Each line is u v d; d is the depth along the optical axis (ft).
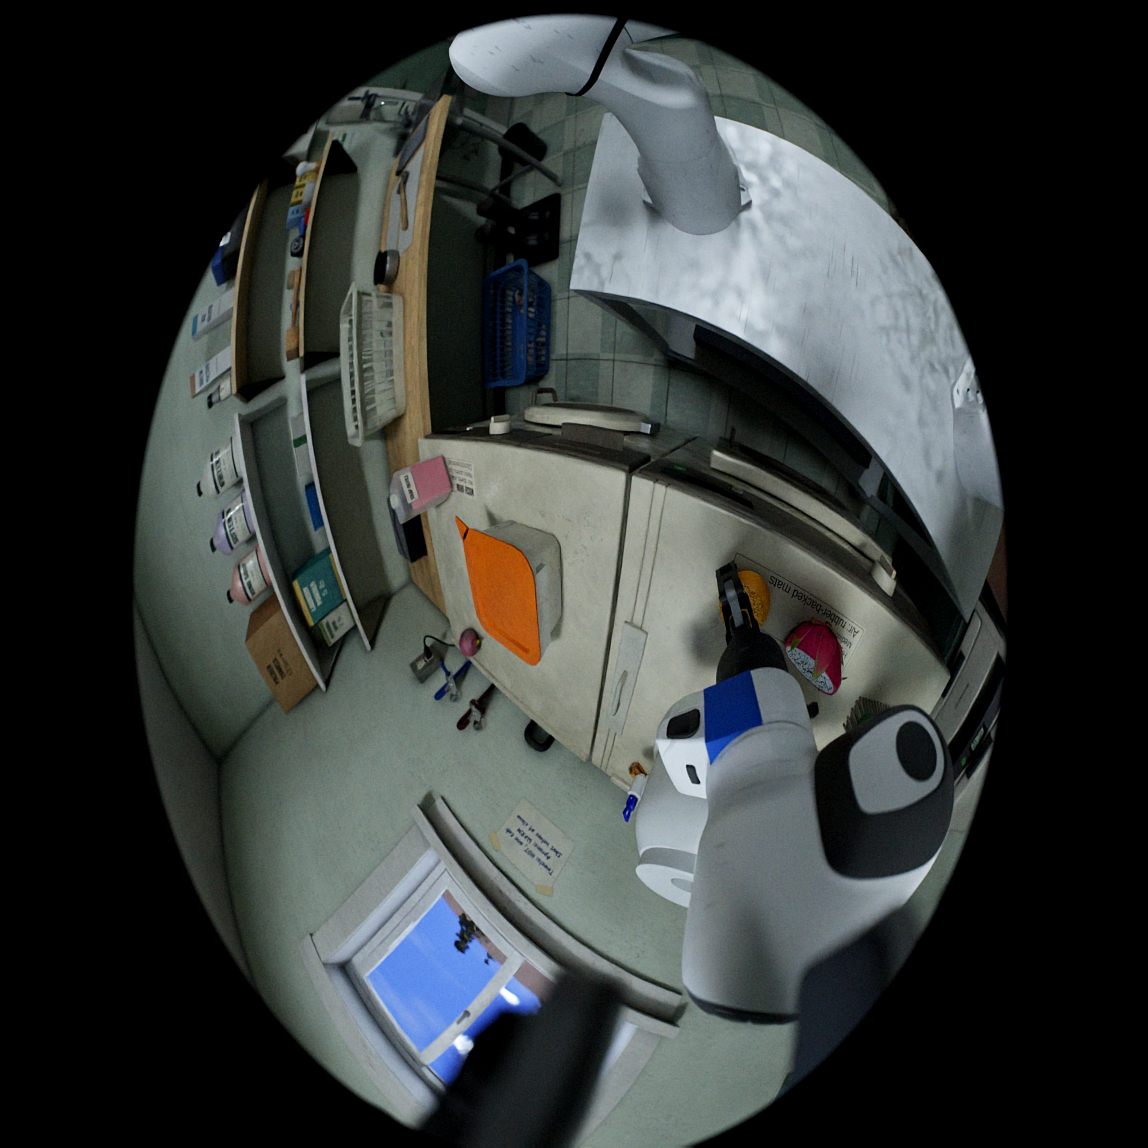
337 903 0.945
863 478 1.515
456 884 1.750
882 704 0.553
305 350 1.517
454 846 1.766
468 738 2.611
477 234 2.577
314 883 0.929
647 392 3.559
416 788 2.100
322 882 0.995
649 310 2.941
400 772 2.172
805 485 1.286
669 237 0.735
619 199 0.725
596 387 4.004
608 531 1.299
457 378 4.062
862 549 0.915
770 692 0.427
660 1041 0.558
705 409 3.143
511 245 2.982
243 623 1.536
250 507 1.168
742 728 0.412
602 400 4.047
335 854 1.283
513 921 1.390
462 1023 0.719
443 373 3.773
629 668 1.533
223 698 1.070
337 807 1.636
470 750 2.516
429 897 1.576
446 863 1.558
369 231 1.359
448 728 2.658
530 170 2.275
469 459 1.737
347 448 2.740
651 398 3.564
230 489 1.037
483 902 1.395
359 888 1.159
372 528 3.554
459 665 3.313
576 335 3.763
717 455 1.429
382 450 3.308
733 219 0.497
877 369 0.349
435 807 1.984
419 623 3.799
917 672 0.359
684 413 3.360
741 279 0.655
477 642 2.525
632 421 2.145
